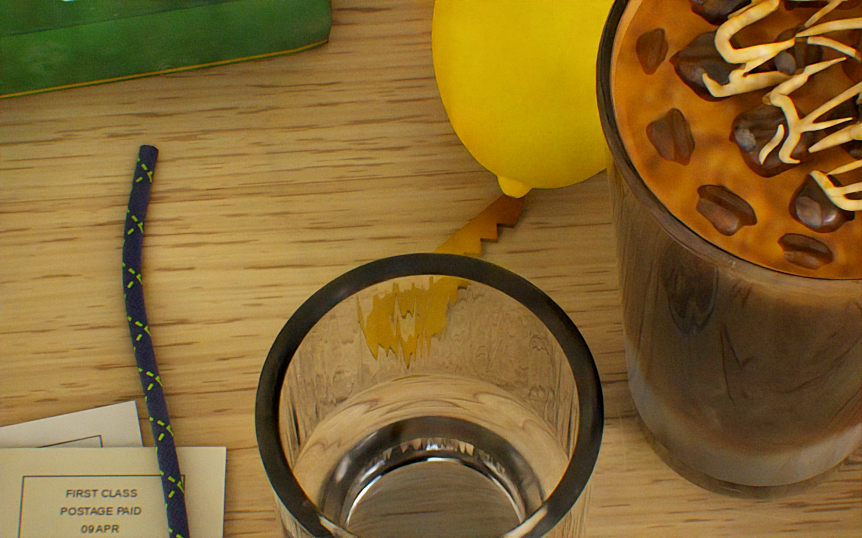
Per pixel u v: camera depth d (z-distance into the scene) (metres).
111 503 0.611
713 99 0.495
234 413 0.625
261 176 0.653
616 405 0.625
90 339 0.634
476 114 0.616
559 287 0.638
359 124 0.659
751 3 0.502
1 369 0.631
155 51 0.653
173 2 0.638
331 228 0.646
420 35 0.670
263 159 0.655
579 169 0.622
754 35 0.502
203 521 0.609
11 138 0.659
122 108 0.662
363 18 0.673
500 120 0.613
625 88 0.498
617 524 0.611
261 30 0.654
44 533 0.608
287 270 0.642
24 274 0.642
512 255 0.642
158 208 0.650
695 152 0.491
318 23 0.655
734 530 0.610
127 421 0.623
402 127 0.658
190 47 0.655
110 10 0.638
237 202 0.650
